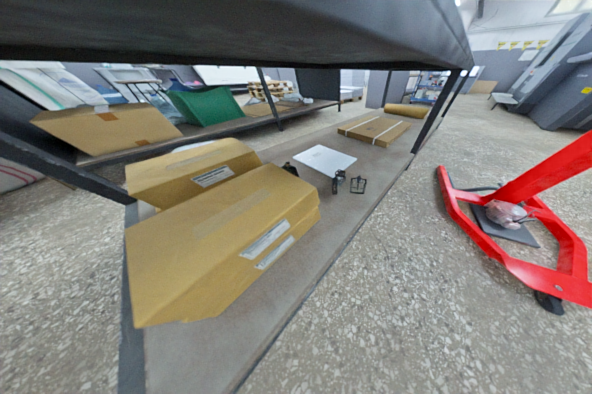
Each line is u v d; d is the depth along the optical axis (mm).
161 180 406
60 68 1767
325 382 331
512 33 4042
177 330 288
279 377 335
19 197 800
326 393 319
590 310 435
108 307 432
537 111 2203
